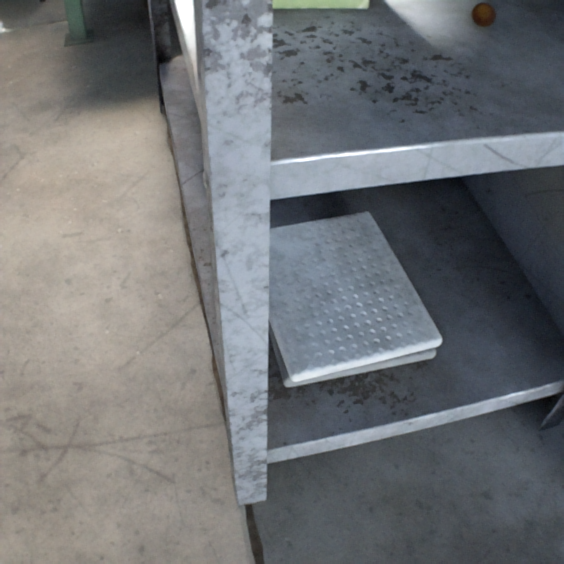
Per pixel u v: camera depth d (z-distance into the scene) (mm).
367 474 767
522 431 808
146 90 1376
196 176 970
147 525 714
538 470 767
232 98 328
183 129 1059
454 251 869
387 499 744
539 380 722
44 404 822
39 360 872
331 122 406
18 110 1326
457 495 746
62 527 705
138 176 1160
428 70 462
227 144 350
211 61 309
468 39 506
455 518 725
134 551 690
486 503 738
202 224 895
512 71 470
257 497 729
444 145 397
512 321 784
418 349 723
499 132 407
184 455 780
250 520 725
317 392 709
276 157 378
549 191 752
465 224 909
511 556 689
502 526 716
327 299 762
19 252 1019
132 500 735
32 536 694
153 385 850
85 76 1425
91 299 952
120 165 1183
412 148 393
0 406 816
